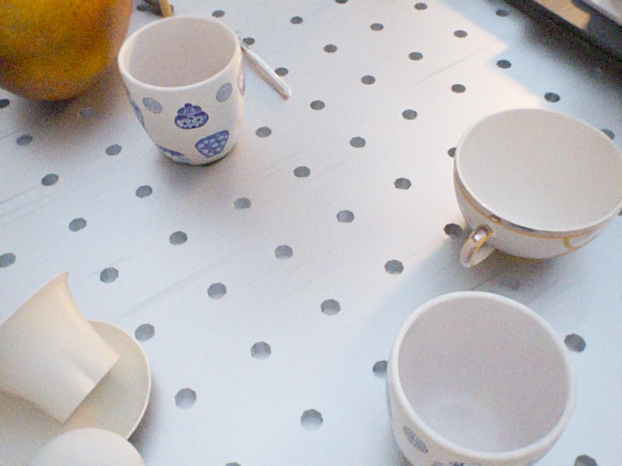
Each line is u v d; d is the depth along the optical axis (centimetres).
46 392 31.7
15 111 51.6
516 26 56.1
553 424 28.9
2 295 41.0
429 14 57.6
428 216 43.7
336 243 42.6
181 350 38.2
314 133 48.9
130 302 40.4
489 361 34.0
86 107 51.6
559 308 39.1
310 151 47.8
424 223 43.4
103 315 39.9
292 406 35.9
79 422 35.0
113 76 53.9
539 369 31.1
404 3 58.7
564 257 41.3
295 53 54.9
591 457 33.7
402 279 40.7
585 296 39.5
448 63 53.4
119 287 41.1
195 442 34.9
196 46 46.6
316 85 52.3
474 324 32.4
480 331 32.7
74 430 32.9
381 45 55.2
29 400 32.5
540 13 55.8
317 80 52.7
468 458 26.1
